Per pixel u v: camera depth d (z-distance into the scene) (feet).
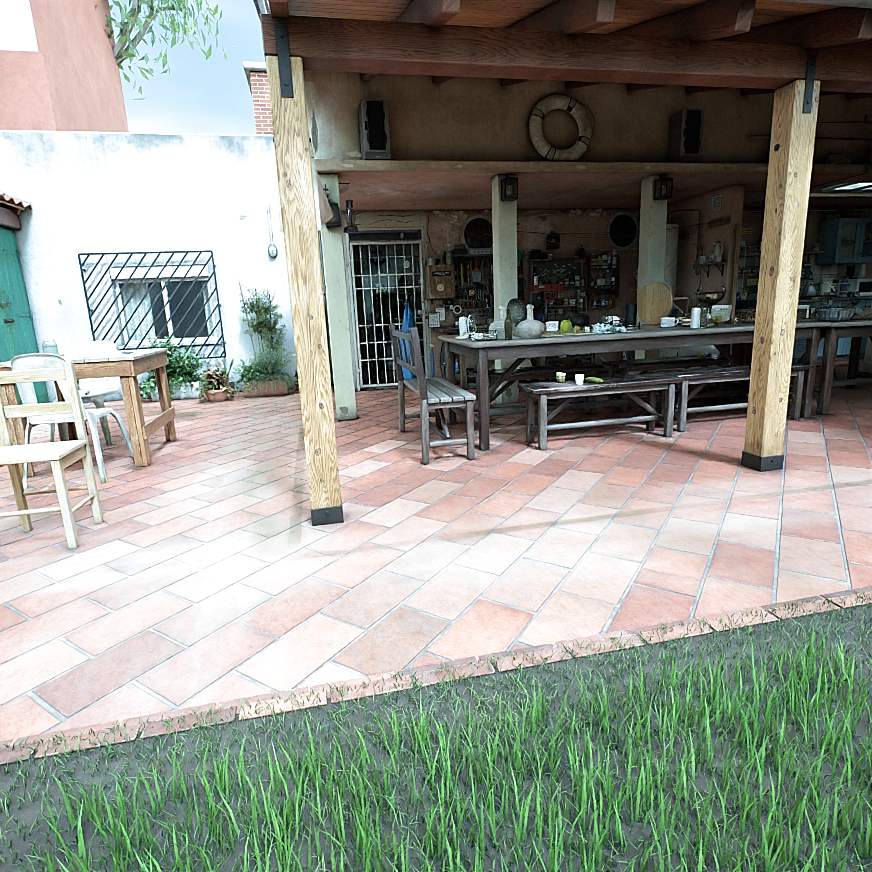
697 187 20.359
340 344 16.890
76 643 6.000
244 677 5.327
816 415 15.176
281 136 7.681
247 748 4.444
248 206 23.513
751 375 10.681
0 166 21.362
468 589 6.761
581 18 7.675
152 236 22.981
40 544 8.732
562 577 6.950
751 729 4.405
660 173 17.742
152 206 22.749
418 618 6.182
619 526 8.419
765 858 3.289
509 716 4.660
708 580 6.715
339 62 7.779
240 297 24.211
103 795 4.065
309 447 8.693
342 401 17.275
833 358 14.822
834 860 3.369
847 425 13.925
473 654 5.503
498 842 3.576
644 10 8.825
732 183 19.906
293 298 8.169
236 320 24.377
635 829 3.622
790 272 9.881
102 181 22.186
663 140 18.138
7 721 4.865
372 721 4.674
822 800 3.505
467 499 9.876
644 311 16.706
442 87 16.353
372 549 8.005
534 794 3.912
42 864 3.567
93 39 37.370
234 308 24.254
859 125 19.551
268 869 3.345
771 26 9.594
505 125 16.968
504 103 16.824
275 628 6.114
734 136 18.637
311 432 8.649
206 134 22.615
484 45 7.995
